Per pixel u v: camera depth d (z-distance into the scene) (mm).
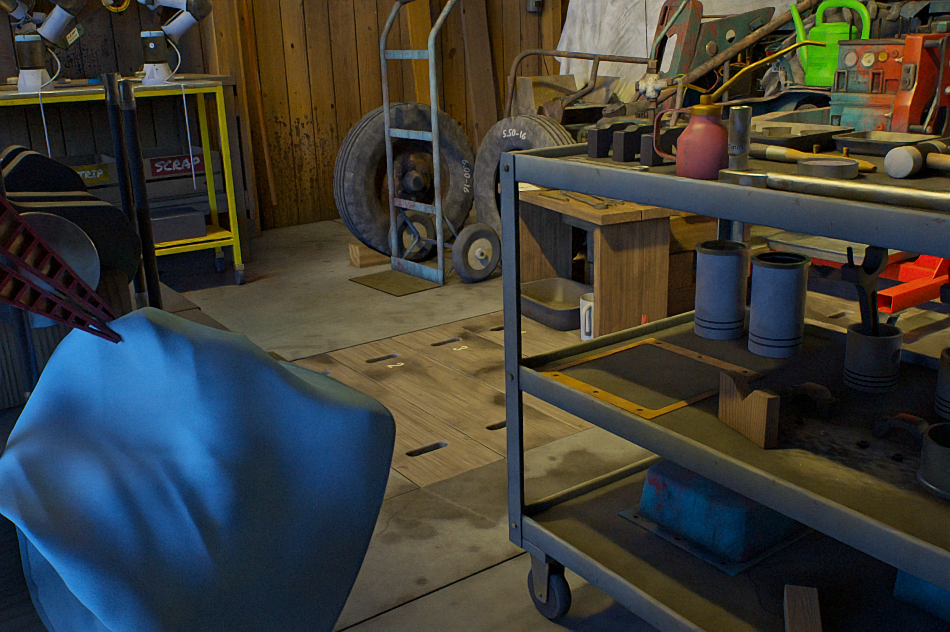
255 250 4617
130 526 477
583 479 2170
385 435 580
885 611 1345
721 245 1704
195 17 3798
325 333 3296
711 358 1574
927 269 3161
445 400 2664
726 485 1190
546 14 5781
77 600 486
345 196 4062
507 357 1541
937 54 2996
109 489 482
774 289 1540
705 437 1281
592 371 1540
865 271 1371
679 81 3068
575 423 2479
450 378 2831
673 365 1554
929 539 1013
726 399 1308
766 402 1218
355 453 565
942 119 3129
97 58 4407
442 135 4252
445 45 5483
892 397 1392
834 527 1063
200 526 495
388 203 4266
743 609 1361
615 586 1426
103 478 485
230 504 507
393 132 3908
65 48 3770
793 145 1416
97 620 491
